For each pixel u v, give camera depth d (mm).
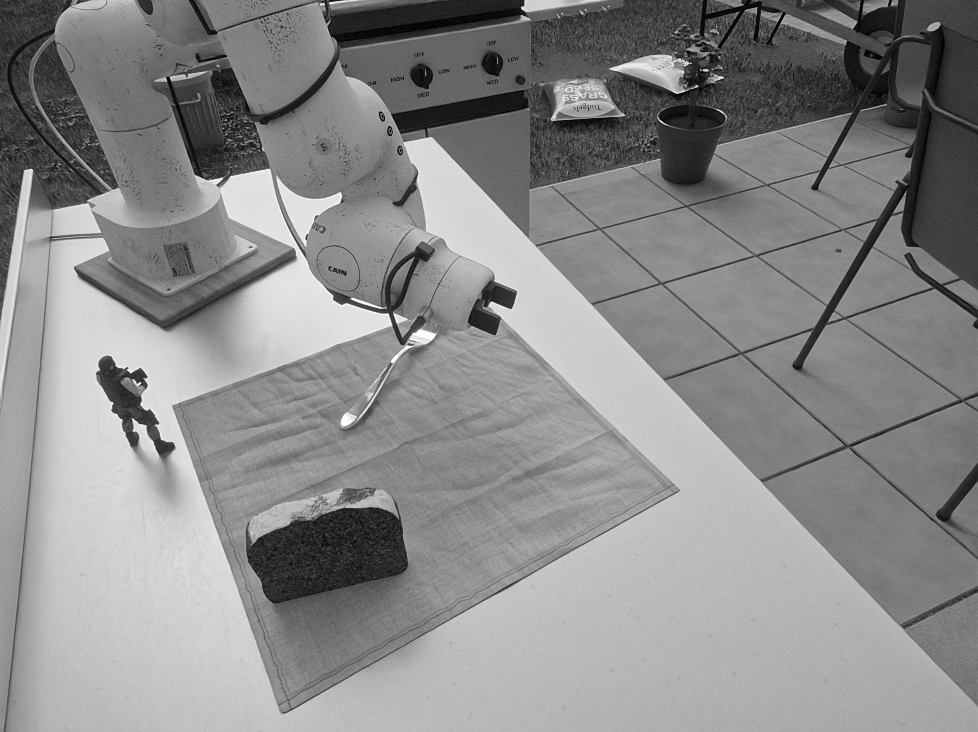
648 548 541
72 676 479
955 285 2341
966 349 2092
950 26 2555
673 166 2913
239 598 519
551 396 674
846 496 1692
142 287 819
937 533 1608
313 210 977
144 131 733
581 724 445
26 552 557
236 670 478
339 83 543
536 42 4517
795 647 479
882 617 495
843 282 1869
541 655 479
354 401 676
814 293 2331
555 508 572
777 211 2757
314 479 602
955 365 2039
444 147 1917
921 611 1465
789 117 3459
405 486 594
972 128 1403
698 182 2968
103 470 619
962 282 2353
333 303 804
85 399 691
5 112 3749
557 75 4034
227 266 848
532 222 2750
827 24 3576
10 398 625
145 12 556
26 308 745
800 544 541
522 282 826
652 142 3291
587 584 519
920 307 2255
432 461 613
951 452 1789
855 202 2792
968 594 1499
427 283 581
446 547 546
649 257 2532
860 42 3494
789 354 2098
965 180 1512
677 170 2916
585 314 774
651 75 3763
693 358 2096
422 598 513
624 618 498
